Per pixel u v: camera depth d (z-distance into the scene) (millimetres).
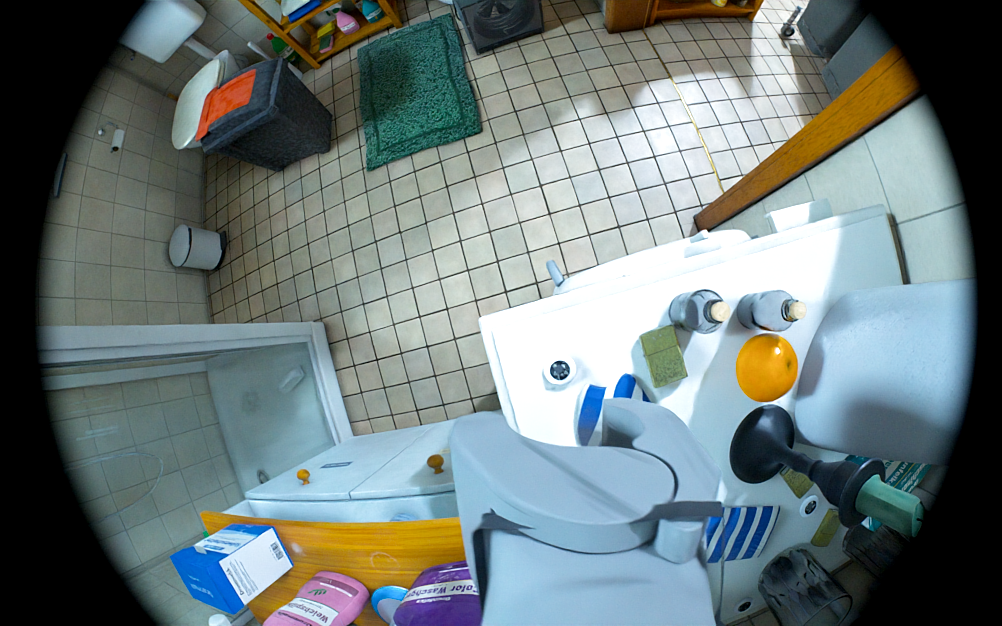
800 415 319
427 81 1302
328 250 1366
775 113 1085
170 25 752
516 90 1256
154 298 1147
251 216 1451
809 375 312
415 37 1321
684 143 1155
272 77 943
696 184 1147
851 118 328
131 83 908
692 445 107
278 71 942
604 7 1163
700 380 352
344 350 1344
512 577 76
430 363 1287
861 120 308
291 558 492
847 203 435
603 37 1204
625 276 374
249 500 690
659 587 61
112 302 899
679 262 362
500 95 1266
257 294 1430
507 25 1201
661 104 1168
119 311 933
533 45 1249
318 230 1377
